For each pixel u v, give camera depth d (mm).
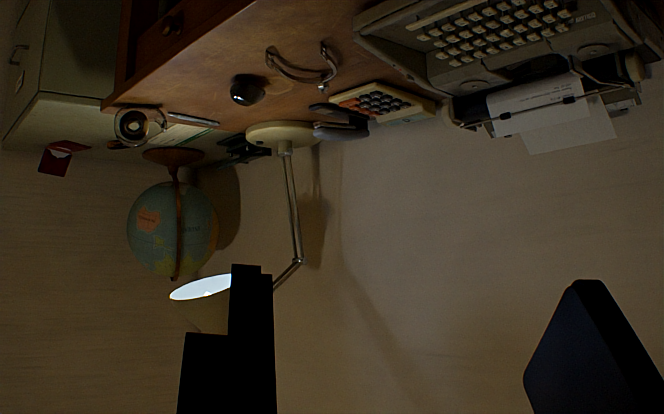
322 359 1285
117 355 1515
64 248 1455
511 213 951
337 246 1272
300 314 1353
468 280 1009
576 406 99
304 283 1348
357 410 1190
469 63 682
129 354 1540
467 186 1025
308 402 1311
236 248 1575
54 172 1360
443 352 1036
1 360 1280
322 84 901
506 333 939
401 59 708
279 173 1448
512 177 954
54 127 1169
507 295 945
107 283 1529
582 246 846
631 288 775
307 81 889
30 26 1157
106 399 1468
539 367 115
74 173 1501
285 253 1409
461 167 1037
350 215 1248
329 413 1255
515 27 586
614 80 627
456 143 1049
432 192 1085
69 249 1465
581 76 556
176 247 1367
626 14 525
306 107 1080
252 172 1539
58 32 1012
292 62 846
